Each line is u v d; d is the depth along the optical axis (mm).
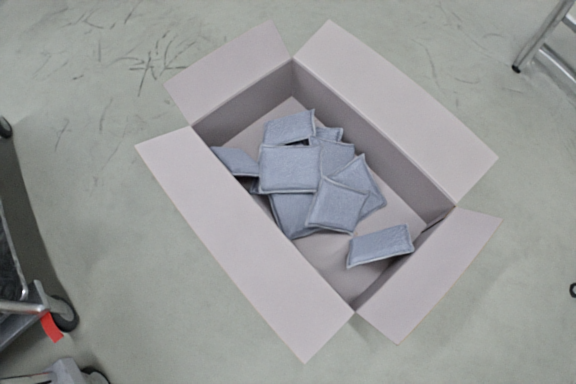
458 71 901
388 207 735
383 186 758
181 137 619
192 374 611
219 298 672
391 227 656
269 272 505
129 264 700
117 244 718
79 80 924
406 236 613
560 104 863
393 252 585
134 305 665
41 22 1088
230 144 803
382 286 529
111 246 716
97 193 769
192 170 578
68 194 770
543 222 715
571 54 966
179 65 921
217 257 491
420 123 605
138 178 782
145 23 1012
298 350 440
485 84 884
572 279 653
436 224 610
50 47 1009
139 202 757
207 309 664
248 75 678
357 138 728
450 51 934
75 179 786
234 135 805
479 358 603
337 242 711
